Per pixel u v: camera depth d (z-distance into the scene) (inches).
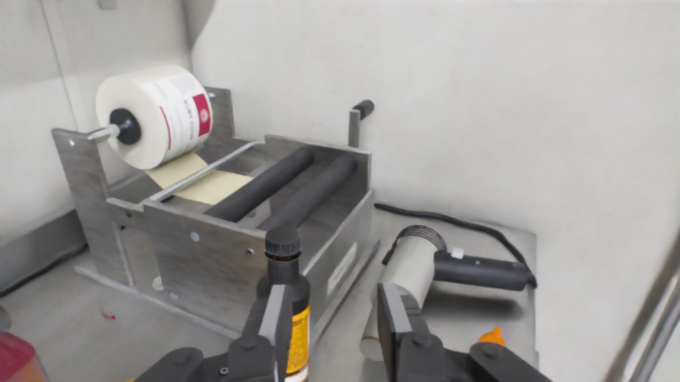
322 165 23.76
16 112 22.34
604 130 22.80
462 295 20.86
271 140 24.63
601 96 22.16
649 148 22.17
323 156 23.46
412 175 29.36
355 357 17.38
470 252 24.26
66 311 19.83
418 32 25.00
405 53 25.90
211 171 22.27
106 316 18.76
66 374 16.53
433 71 25.61
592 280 26.77
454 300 20.53
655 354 24.23
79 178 18.41
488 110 25.15
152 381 4.00
